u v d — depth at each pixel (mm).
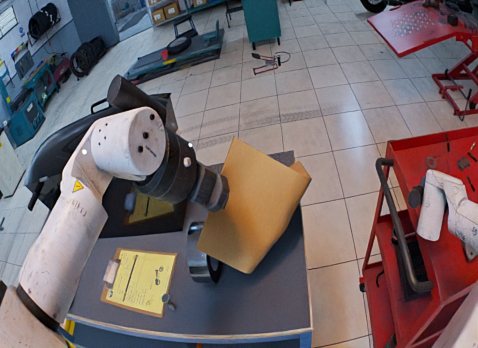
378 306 1113
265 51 3452
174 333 584
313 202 1799
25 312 170
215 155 2362
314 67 2909
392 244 936
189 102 3074
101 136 306
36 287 193
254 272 640
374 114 2183
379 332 1030
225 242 565
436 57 2566
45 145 704
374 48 2944
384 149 1905
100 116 666
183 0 5433
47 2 5427
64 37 6181
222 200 456
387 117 2117
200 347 914
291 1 4764
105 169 328
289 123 2384
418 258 866
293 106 2529
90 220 259
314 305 1363
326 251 1548
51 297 203
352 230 1579
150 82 3818
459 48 2620
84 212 254
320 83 2676
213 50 3918
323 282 1431
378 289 1167
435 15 1627
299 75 2865
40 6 5146
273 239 569
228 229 563
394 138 1944
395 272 878
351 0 4307
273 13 3163
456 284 469
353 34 3299
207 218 550
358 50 2978
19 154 4198
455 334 60
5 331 133
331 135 2156
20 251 2250
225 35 4227
